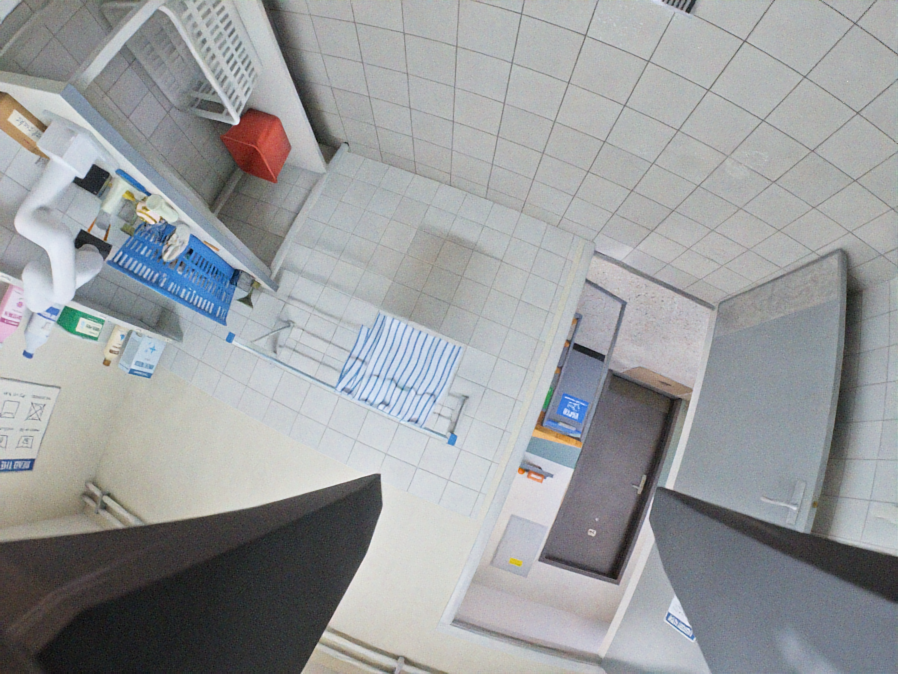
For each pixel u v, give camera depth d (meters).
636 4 0.856
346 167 2.156
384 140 1.956
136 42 1.131
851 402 1.239
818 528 1.159
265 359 1.895
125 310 1.666
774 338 1.485
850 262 1.255
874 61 0.626
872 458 1.044
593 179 1.628
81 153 0.751
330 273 2.006
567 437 2.316
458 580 1.671
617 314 2.795
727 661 0.050
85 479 1.647
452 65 1.336
